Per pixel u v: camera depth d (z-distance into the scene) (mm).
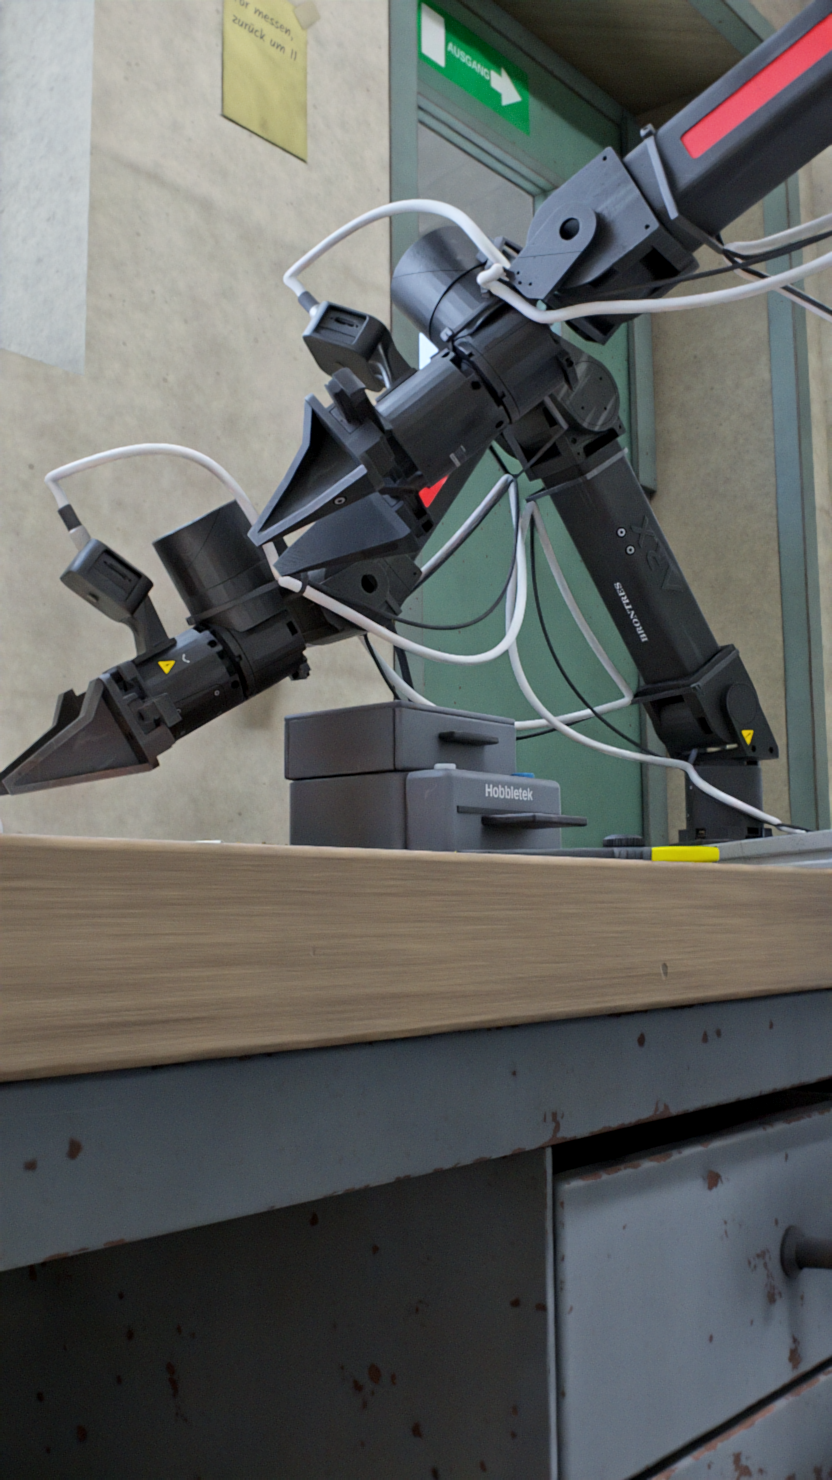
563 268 764
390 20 1414
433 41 1913
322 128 1323
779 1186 584
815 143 741
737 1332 546
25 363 1039
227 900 333
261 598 876
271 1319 532
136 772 812
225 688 871
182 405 1156
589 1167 491
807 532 2096
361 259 1351
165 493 1134
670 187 745
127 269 1123
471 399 791
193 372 1169
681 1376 512
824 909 590
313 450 790
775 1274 575
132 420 1114
